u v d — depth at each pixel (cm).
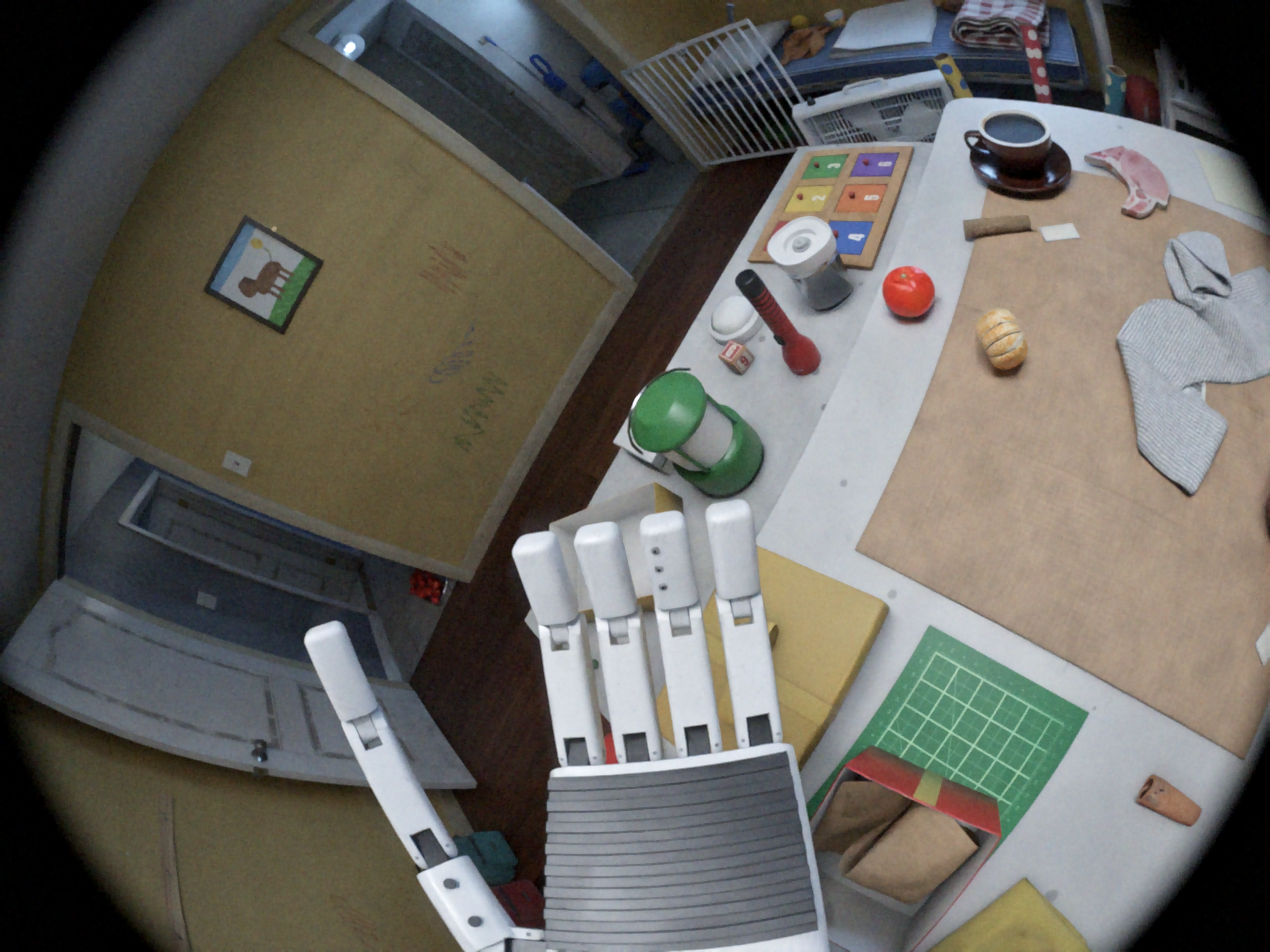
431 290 161.3
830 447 46.5
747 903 8.2
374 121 119.1
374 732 11.5
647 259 222.0
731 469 51.8
